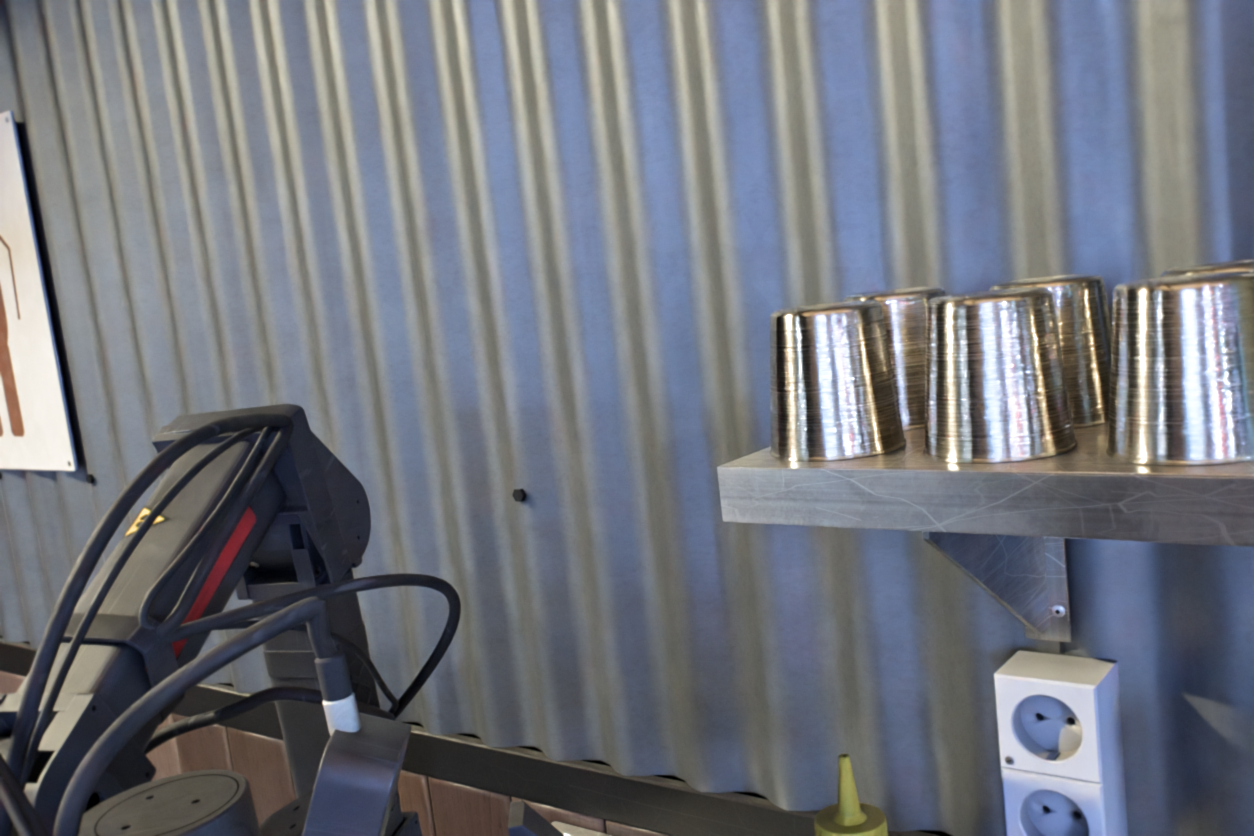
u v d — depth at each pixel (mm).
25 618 1587
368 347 1095
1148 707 731
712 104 823
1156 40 660
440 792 1131
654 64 857
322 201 1096
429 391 1062
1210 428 500
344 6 1028
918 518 566
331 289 1107
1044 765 715
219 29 1126
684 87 851
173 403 1305
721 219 836
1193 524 493
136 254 1284
